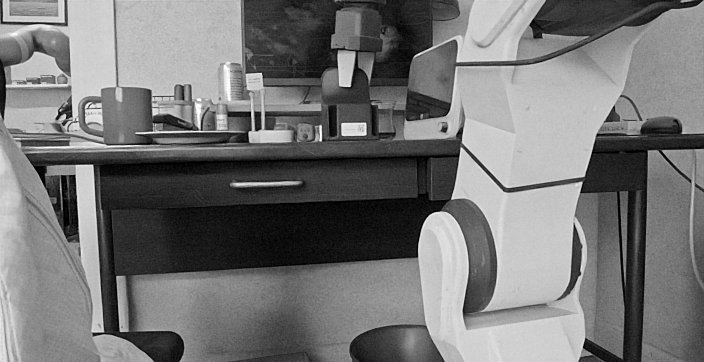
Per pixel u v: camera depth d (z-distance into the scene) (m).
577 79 0.510
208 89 1.365
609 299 1.586
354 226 1.370
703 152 1.223
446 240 0.570
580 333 0.602
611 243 1.571
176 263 1.283
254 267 1.323
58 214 3.692
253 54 1.225
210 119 1.287
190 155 0.679
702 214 1.231
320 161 0.772
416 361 1.187
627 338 1.110
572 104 0.507
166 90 1.344
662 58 1.342
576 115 0.514
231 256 1.309
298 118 1.419
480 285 0.550
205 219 1.290
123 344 0.582
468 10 1.500
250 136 0.867
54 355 0.374
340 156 0.723
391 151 0.735
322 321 1.469
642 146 0.821
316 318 1.465
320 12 1.244
